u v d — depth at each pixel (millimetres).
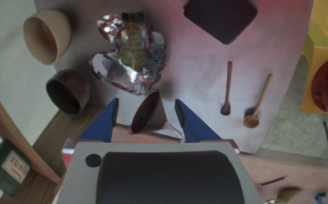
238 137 461
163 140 567
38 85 605
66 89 514
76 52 434
